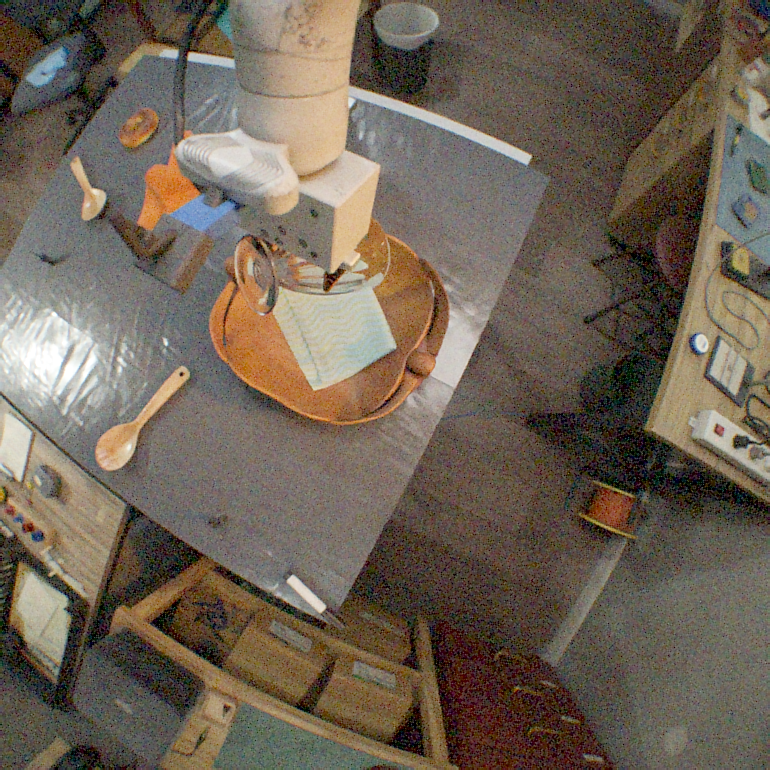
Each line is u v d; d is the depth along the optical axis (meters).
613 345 1.386
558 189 1.447
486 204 0.617
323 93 0.178
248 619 0.962
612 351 1.384
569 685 1.050
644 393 1.213
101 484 0.647
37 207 0.646
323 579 0.570
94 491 0.642
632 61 1.519
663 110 1.073
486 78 1.507
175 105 0.188
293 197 0.197
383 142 0.632
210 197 0.194
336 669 0.860
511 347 1.393
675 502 1.080
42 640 0.595
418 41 1.181
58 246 0.634
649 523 1.157
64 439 0.598
